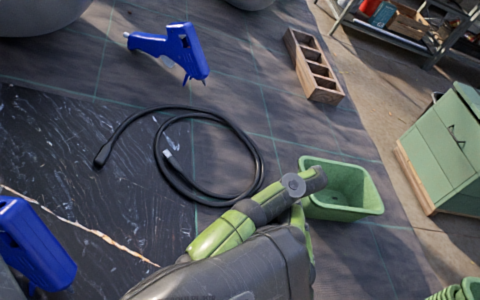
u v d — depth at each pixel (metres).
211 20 0.888
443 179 2.013
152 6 0.820
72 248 0.412
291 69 0.892
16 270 0.376
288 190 0.237
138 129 0.566
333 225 0.606
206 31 0.844
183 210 0.505
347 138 0.795
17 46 0.578
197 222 0.503
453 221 2.176
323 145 0.742
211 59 0.777
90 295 0.389
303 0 1.229
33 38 0.604
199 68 0.650
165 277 0.184
